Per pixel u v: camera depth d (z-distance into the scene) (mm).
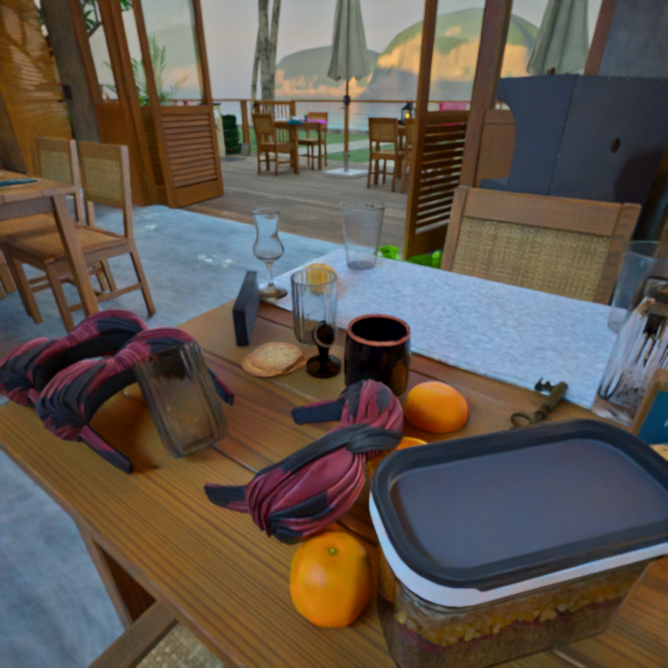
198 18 4342
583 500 244
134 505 378
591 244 968
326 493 288
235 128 9249
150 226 4009
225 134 9084
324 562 280
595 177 1680
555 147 1557
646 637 287
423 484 254
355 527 360
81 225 2328
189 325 678
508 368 566
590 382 538
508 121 2348
